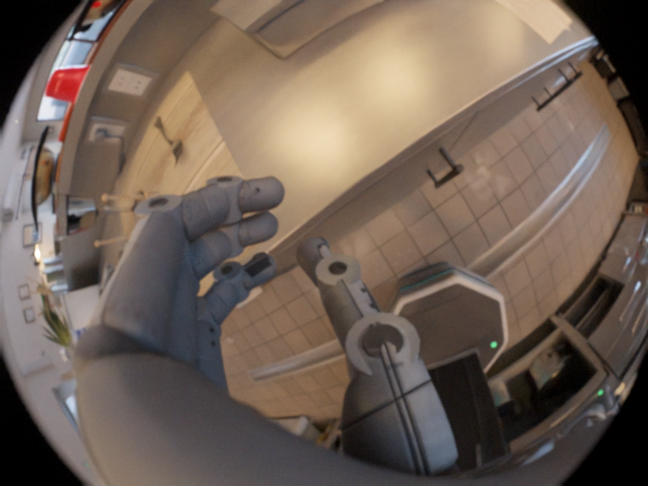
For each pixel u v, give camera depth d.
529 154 0.643
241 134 0.220
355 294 0.079
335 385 1.156
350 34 0.161
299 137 0.198
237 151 0.224
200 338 0.065
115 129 0.271
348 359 0.056
